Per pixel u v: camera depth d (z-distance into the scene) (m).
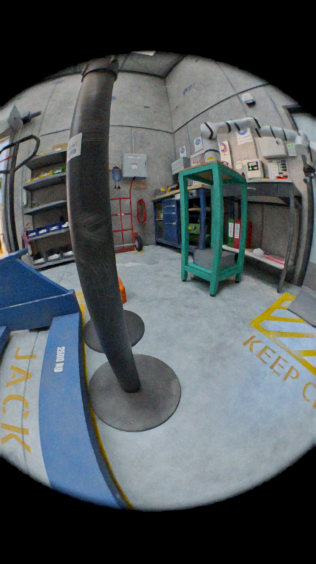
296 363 0.324
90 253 0.172
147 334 0.651
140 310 0.833
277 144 0.513
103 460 0.129
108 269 0.194
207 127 0.514
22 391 0.277
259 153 0.804
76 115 0.079
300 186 0.591
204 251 1.060
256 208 1.199
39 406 0.209
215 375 0.414
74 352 0.440
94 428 0.240
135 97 1.132
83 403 0.270
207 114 0.986
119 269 1.516
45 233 1.587
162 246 2.563
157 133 1.788
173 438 0.221
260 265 1.365
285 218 0.904
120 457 0.158
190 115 1.244
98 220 0.162
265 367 0.378
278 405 0.211
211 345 0.553
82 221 0.154
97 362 0.495
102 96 0.067
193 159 1.716
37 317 0.592
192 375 0.431
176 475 0.099
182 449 0.182
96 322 0.220
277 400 0.230
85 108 0.074
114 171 1.927
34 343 0.537
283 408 0.189
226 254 0.977
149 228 2.595
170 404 0.320
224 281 1.128
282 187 0.581
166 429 0.253
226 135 1.014
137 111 1.386
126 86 0.847
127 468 0.124
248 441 0.145
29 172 1.285
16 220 1.537
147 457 0.164
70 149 0.110
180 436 0.225
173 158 2.150
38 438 0.132
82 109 0.074
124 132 1.599
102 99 0.072
